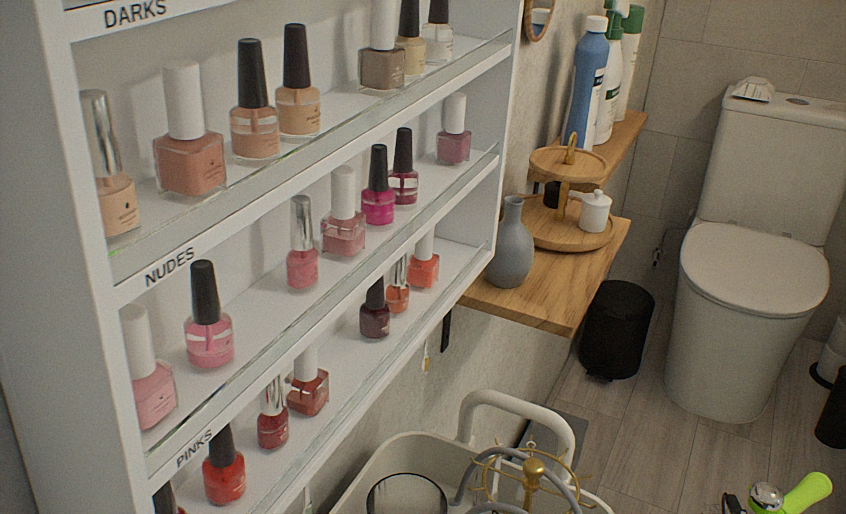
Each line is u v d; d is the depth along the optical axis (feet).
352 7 1.951
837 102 6.946
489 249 2.871
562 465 2.556
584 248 3.509
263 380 1.566
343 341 2.330
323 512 2.768
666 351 7.830
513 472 2.820
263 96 1.458
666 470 6.353
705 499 6.093
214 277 1.477
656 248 8.488
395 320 2.441
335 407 2.065
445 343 3.567
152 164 1.434
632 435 6.706
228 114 1.603
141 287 1.152
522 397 5.851
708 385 6.757
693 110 7.676
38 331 1.153
